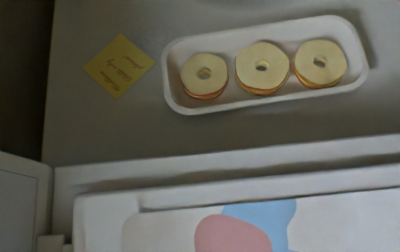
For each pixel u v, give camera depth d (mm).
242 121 518
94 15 603
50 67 573
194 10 591
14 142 670
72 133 530
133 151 514
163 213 341
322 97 523
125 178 382
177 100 517
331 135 502
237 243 327
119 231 342
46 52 838
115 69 562
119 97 546
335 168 370
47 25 856
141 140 519
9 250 321
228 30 532
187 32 577
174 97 512
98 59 571
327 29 538
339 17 527
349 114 511
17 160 352
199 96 515
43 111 795
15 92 691
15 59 702
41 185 368
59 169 390
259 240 327
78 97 551
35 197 358
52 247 343
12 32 700
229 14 584
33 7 794
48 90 559
